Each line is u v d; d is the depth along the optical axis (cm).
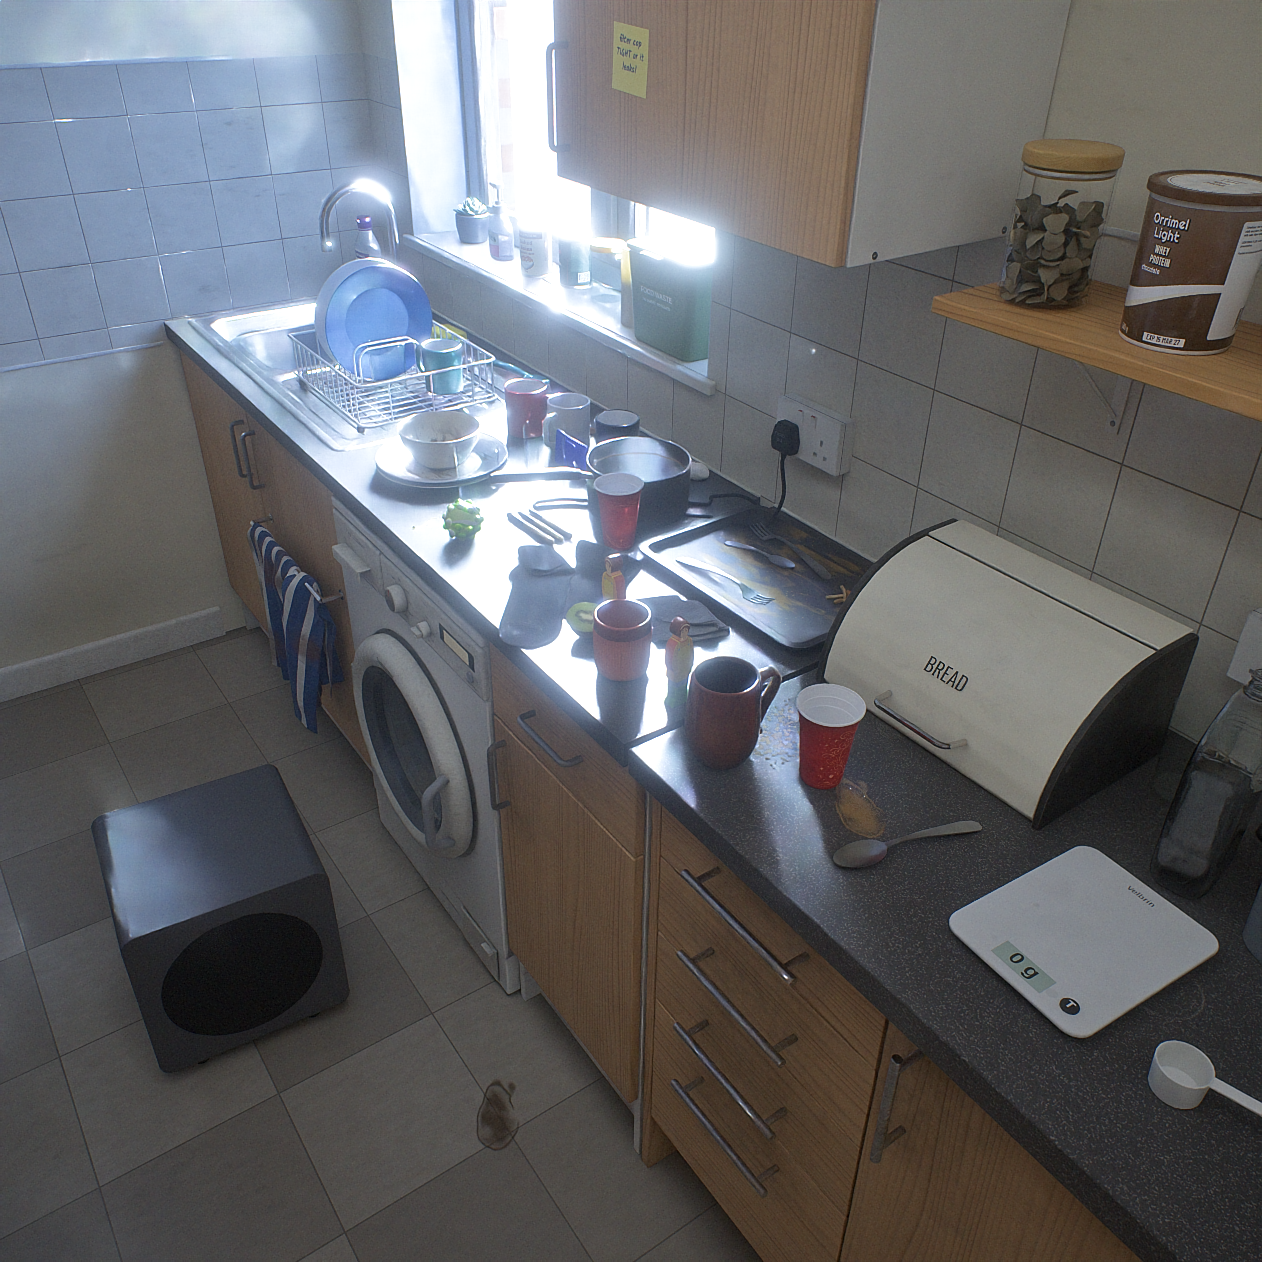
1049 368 141.6
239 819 204.0
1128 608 133.2
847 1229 137.4
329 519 219.3
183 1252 176.0
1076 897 115.7
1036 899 115.4
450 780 193.1
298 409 228.5
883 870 121.0
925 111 120.0
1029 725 126.4
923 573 142.8
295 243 286.0
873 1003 110.6
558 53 153.1
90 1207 181.9
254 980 197.1
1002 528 155.5
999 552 144.4
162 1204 182.4
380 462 201.0
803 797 130.8
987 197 131.7
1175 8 116.5
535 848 181.1
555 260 261.6
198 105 259.4
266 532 247.4
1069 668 126.7
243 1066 203.8
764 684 149.9
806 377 178.9
